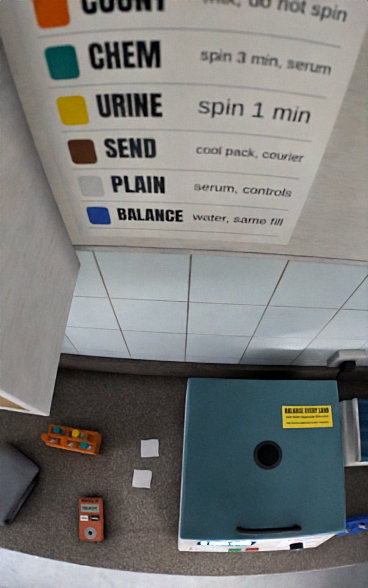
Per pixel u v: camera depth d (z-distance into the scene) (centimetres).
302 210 41.8
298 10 20.7
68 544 76.7
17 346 34.0
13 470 82.4
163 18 22.4
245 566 74.6
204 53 25.0
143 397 99.2
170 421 95.7
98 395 99.2
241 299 62.6
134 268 55.5
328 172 35.9
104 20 22.4
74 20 22.3
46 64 25.7
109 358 94.8
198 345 83.6
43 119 31.1
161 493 85.2
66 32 23.2
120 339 83.0
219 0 20.8
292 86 27.0
